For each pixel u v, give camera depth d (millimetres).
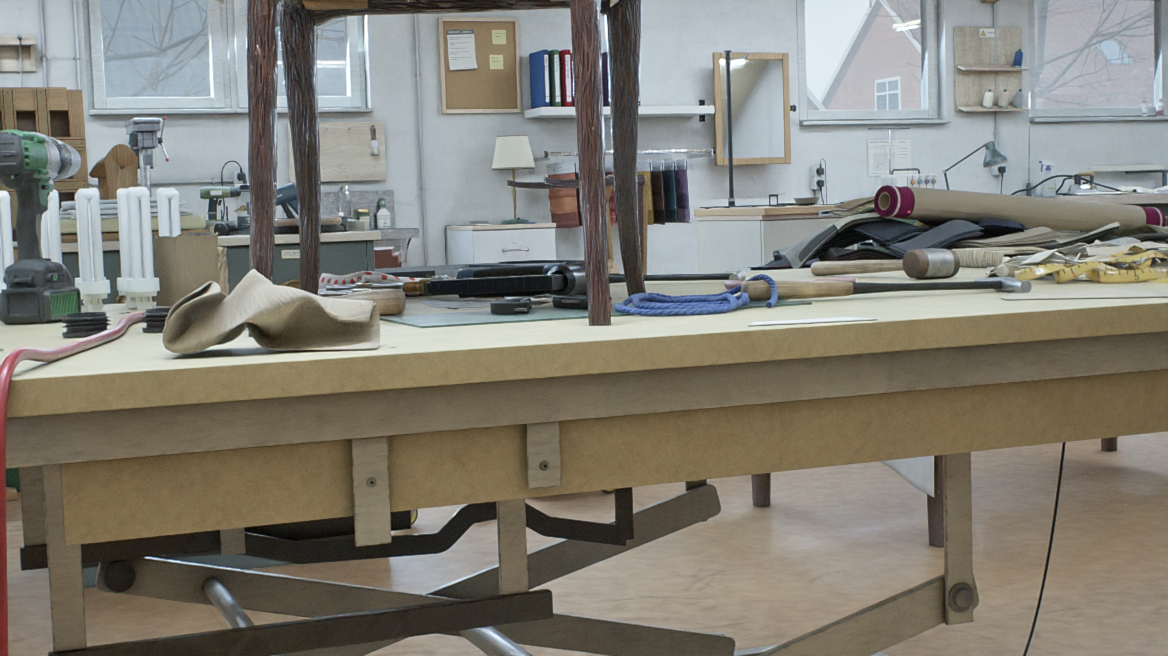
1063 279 2031
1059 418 1684
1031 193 9905
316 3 1954
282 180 8203
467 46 8508
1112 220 4900
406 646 3472
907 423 1615
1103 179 10100
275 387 1319
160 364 1322
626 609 3726
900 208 4449
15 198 6054
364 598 2186
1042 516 4631
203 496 1361
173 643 1541
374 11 2026
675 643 2364
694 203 9065
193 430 1336
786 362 1539
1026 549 4210
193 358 1369
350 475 1407
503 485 1460
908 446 1617
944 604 1804
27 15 7707
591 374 1465
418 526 4795
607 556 2354
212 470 1363
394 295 1846
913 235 4506
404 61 8401
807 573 4023
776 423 1560
